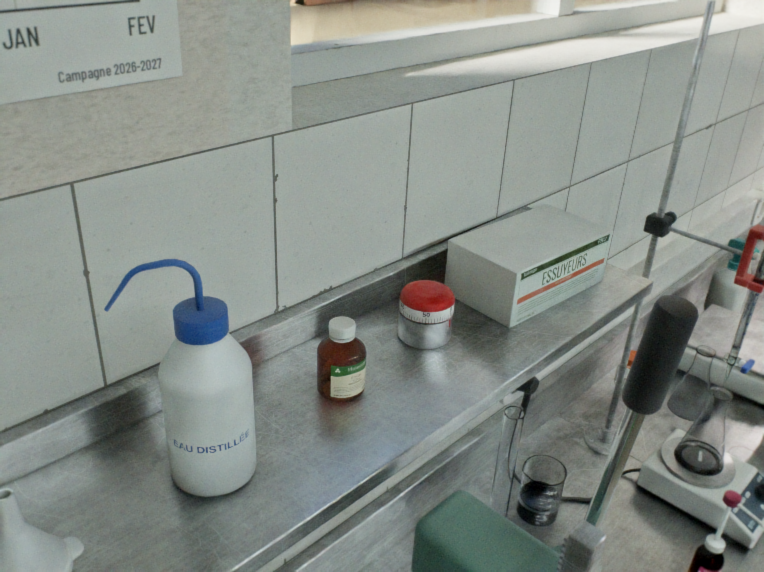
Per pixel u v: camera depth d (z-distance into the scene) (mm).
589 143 1173
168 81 599
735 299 1758
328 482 626
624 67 1165
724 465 1243
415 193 891
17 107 520
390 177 846
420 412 716
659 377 506
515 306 850
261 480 624
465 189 966
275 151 707
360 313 869
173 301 685
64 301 602
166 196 637
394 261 911
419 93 864
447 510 643
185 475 594
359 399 729
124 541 559
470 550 605
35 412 620
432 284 819
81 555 546
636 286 969
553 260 869
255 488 616
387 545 1134
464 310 893
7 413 601
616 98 1184
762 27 1559
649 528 1197
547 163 1098
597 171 1231
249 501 602
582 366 1457
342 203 803
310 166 748
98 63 546
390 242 891
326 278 830
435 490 1184
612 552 1149
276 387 740
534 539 620
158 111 603
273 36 658
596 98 1135
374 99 831
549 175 1116
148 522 577
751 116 1723
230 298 735
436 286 815
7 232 547
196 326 540
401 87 887
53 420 620
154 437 666
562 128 1092
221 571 539
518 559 599
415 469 1151
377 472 641
